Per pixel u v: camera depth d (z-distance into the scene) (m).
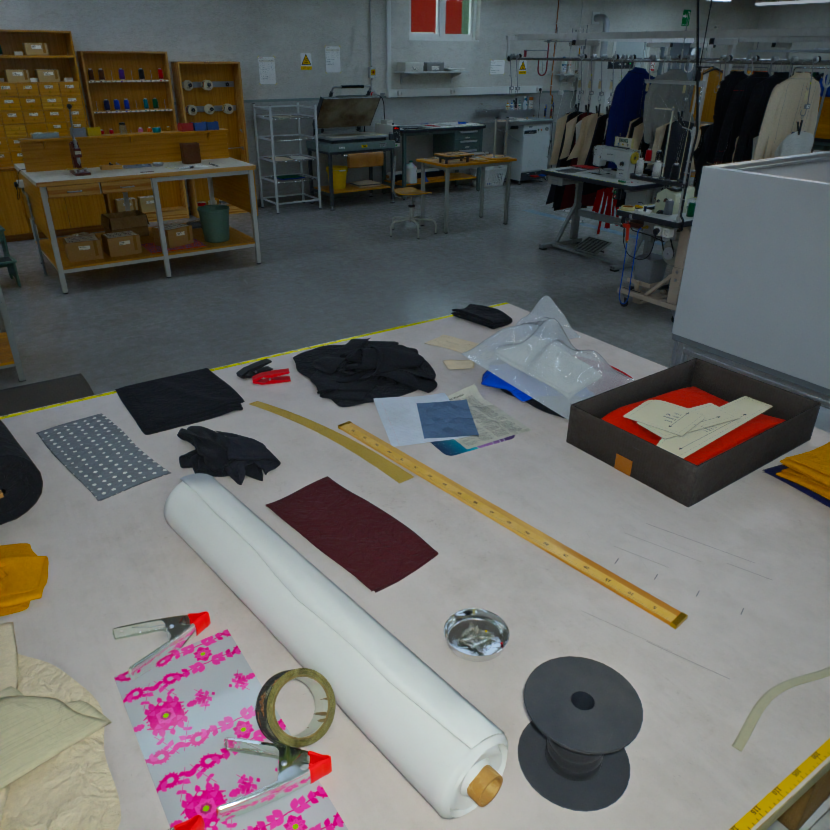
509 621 1.263
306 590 1.139
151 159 6.340
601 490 1.643
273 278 6.283
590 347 2.441
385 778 0.989
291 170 9.200
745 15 12.909
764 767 1.007
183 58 7.981
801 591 1.338
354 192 9.835
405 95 9.634
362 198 9.732
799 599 1.318
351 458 1.766
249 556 1.231
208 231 6.481
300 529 1.490
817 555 1.434
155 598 1.311
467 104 10.315
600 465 1.743
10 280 6.181
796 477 1.644
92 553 1.427
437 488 1.647
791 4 12.628
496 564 1.403
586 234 7.878
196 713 1.080
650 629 1.247
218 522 1.316
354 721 1.010
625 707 0.954
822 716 1.086
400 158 10.036
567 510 1.570
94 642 1.212
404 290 5.989
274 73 8.605
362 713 0.987
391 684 0.982
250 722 1.066
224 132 6.605
